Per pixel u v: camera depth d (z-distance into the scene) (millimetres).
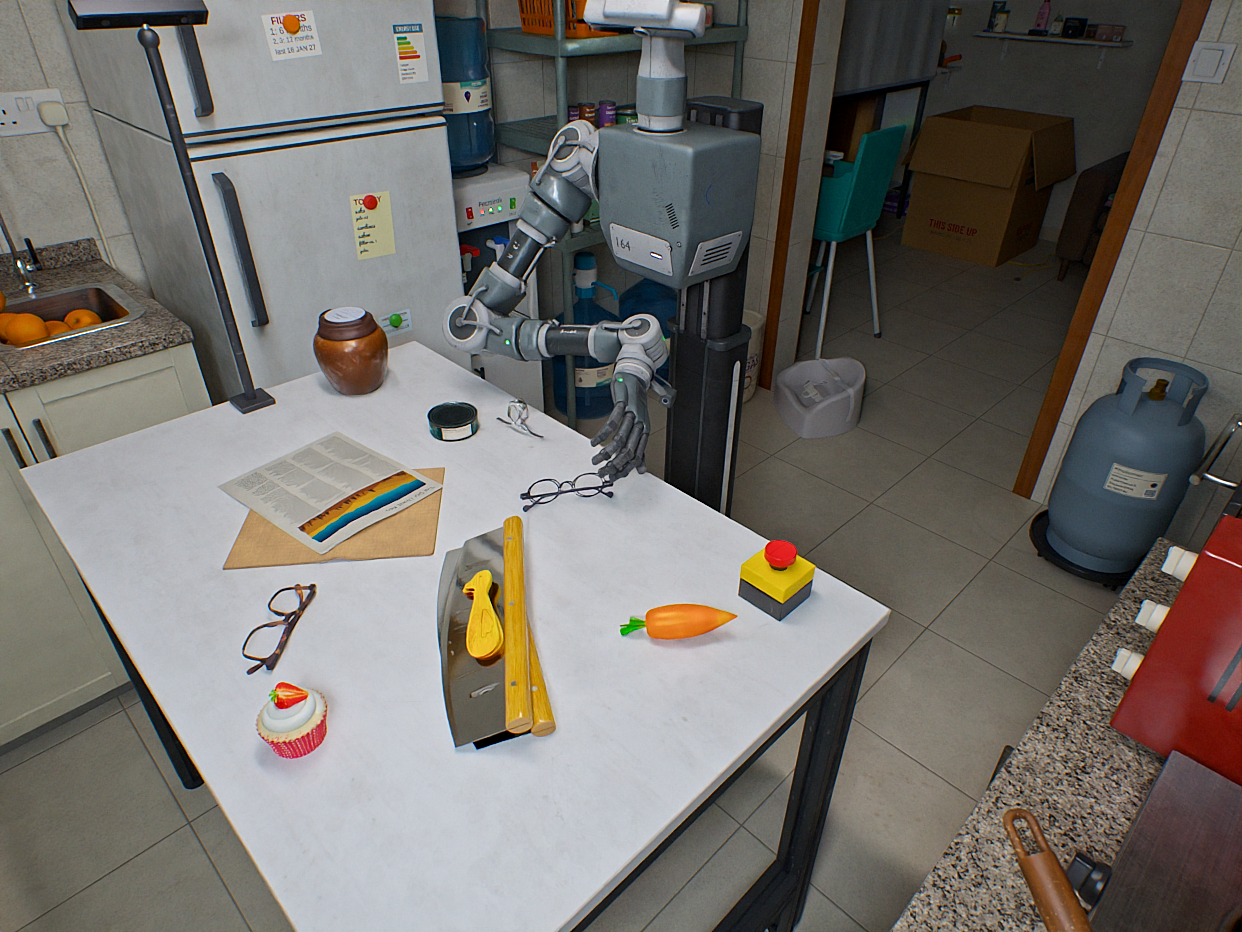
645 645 945
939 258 4640
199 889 1483
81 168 1810
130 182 1757
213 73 1414
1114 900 671
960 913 746
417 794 775
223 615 977
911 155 4672
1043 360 3487
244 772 792
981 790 1684
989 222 4433
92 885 1487
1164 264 2072
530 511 1167
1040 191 4545
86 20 1039
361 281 1783
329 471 1239
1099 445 2046
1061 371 2358
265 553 1071
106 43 1511
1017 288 4239
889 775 1712
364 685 888
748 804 1648
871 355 3503
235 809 758
